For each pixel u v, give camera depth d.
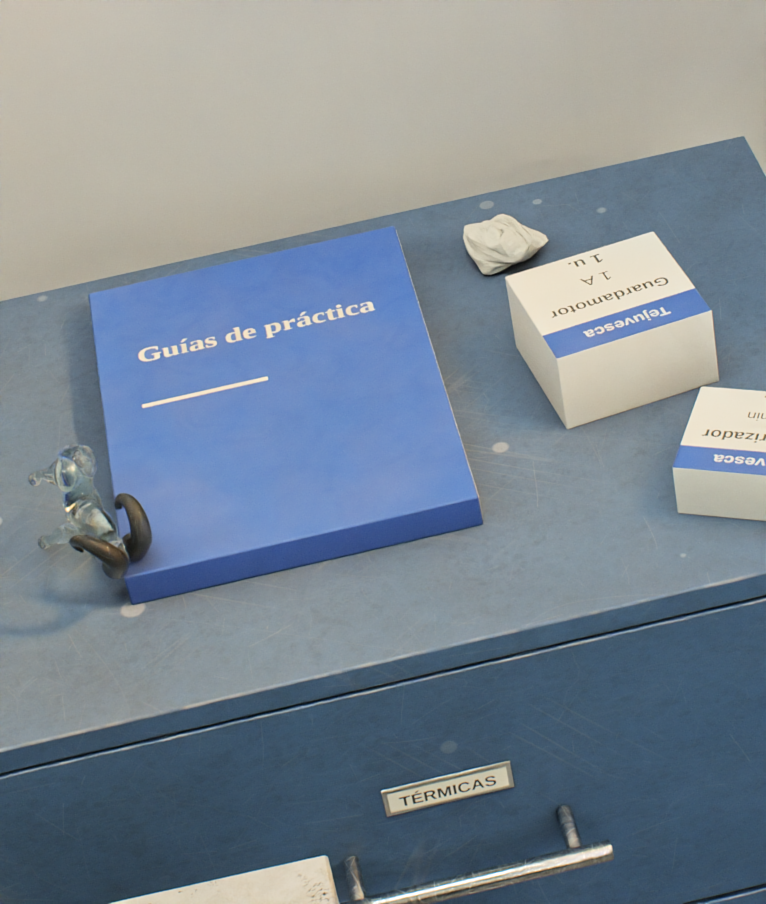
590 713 1.519
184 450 1.617
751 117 1.993
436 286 1.757
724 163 1.825
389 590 1.517
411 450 1.584
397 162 1.961
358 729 1.495
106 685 1.488
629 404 1.617
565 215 1.802
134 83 1.888
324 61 1.904
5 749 1.459
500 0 1.902
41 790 1.479
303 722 1.485
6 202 1.923
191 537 1.548
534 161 1.981
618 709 1.521
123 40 1.868
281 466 1.590
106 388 1.681
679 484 1.521
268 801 1.513
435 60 1.920
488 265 1.750
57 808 1.489
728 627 1.501
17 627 1.540
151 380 1.681
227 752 1.488
